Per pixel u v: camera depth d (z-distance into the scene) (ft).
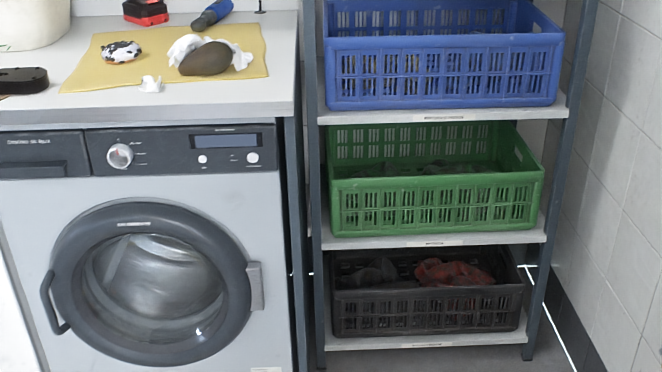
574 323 5.803
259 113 3.814
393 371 5.847
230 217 4.429
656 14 4.224
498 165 6.175
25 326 4.875
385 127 6.079
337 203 5.051
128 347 4.833
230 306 4.644
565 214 5.947
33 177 4.105
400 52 4.498
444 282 6.311
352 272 6.599
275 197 4.361
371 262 6.743
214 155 4.165
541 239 5.234
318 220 5.069
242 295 4.581
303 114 6.184
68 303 4.572
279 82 4.053
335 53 4.487
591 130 5.316
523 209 5.491
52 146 4.094
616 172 4.888
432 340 5.771
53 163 4.111
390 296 5.553
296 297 4.652
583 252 5.559
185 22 5.329
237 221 4.447
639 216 4.551
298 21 5.710
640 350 4.586
